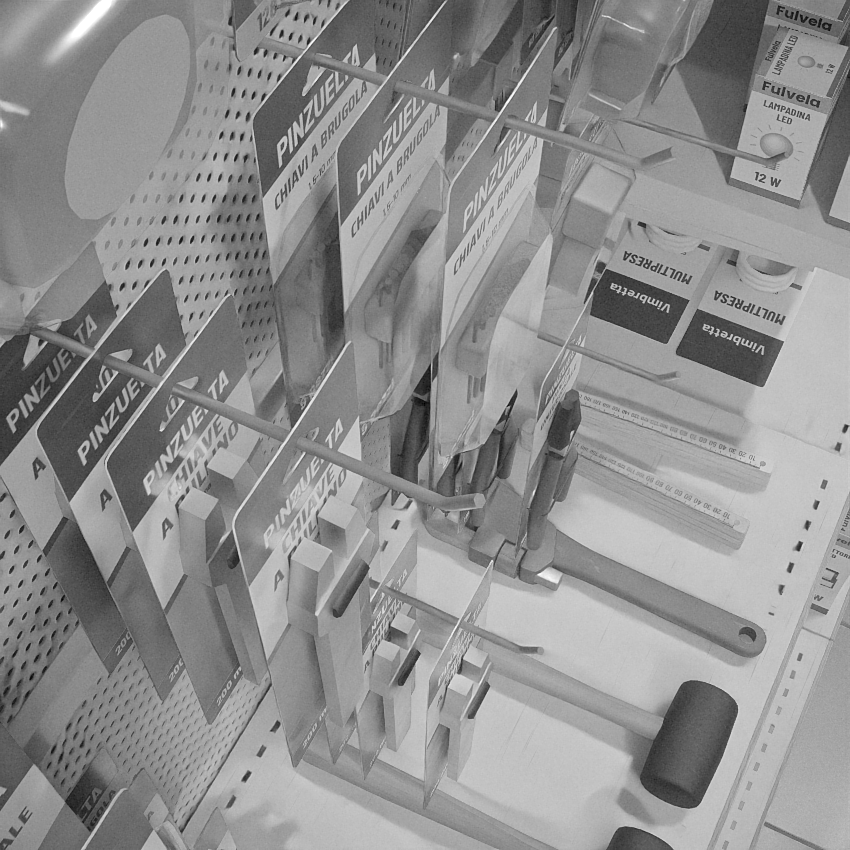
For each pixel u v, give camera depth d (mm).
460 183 502
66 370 511
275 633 517
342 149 512
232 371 501
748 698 1163
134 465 455
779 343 1414
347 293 591
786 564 1232
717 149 915
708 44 1206
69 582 592
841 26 1042
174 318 503
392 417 939
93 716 861
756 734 1146
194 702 1127
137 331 480
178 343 515
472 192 523
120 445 439
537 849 1063
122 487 454
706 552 1241
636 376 1349
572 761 1137
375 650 797
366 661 785
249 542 443
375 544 795
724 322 1431
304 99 556
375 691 825
